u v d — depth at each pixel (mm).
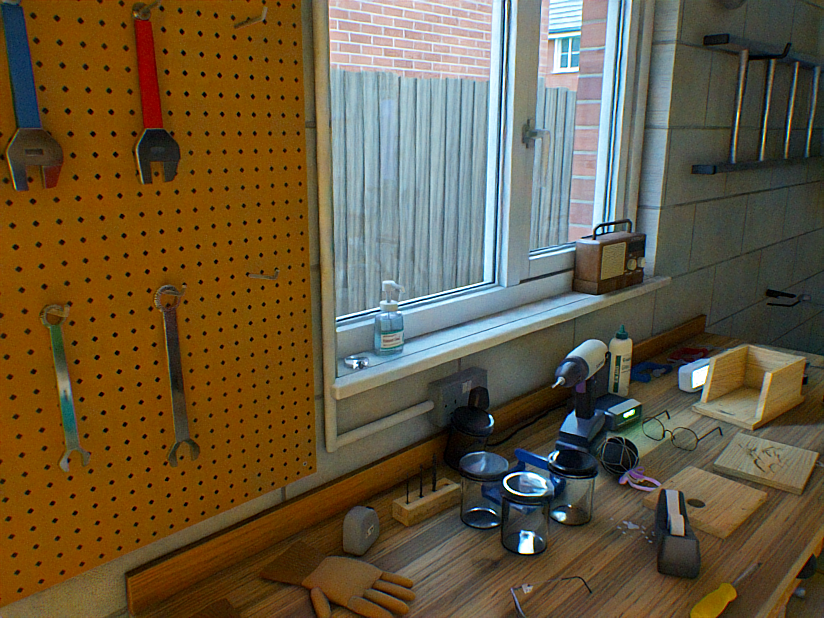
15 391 810
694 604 1006
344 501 1246
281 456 1117
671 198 2024
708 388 1705
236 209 975
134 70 840
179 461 984
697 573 1061
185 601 1007
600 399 1652
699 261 2261
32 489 844
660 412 1687
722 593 993
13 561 844
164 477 971
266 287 1036
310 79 1050
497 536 1171
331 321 1140
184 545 1041
